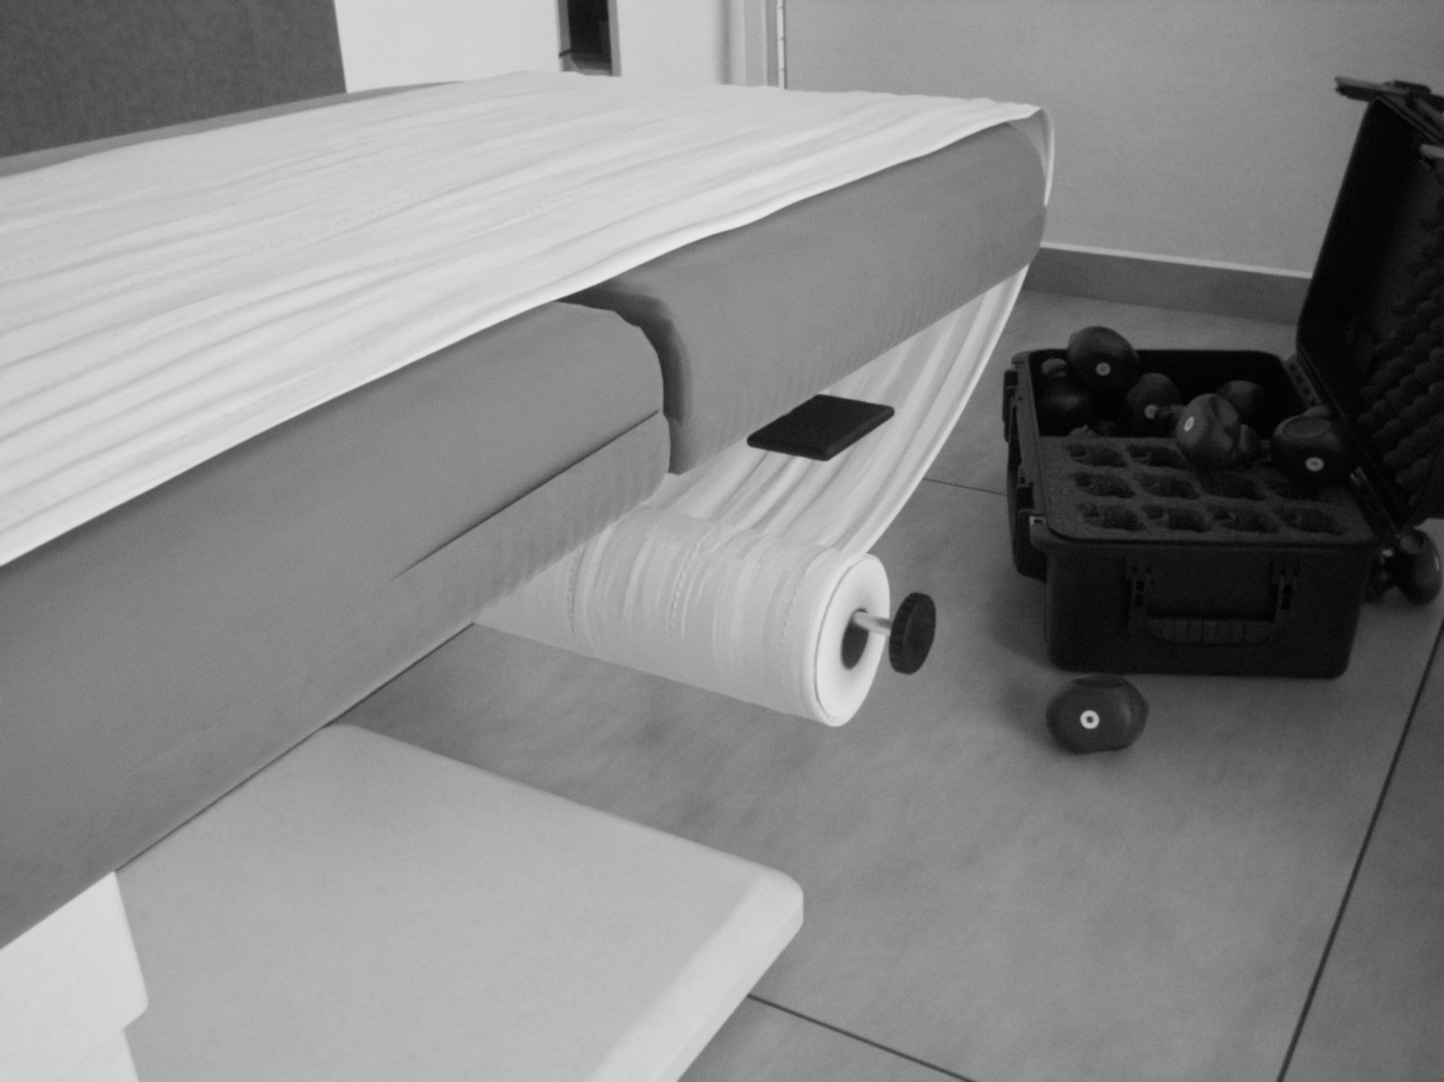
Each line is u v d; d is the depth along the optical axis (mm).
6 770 445
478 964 1126
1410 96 1655
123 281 747
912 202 940
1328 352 1865
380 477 574
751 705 1555
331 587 550
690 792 1427
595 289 747
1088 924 1243
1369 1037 1119
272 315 684
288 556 535
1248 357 1931
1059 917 1252
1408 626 1636
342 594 554
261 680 525
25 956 732
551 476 658
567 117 1133
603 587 1111
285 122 1157
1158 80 2460
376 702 1590
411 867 1230
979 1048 1128
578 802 1321
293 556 536
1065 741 1440
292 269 752
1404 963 1185
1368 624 1643
